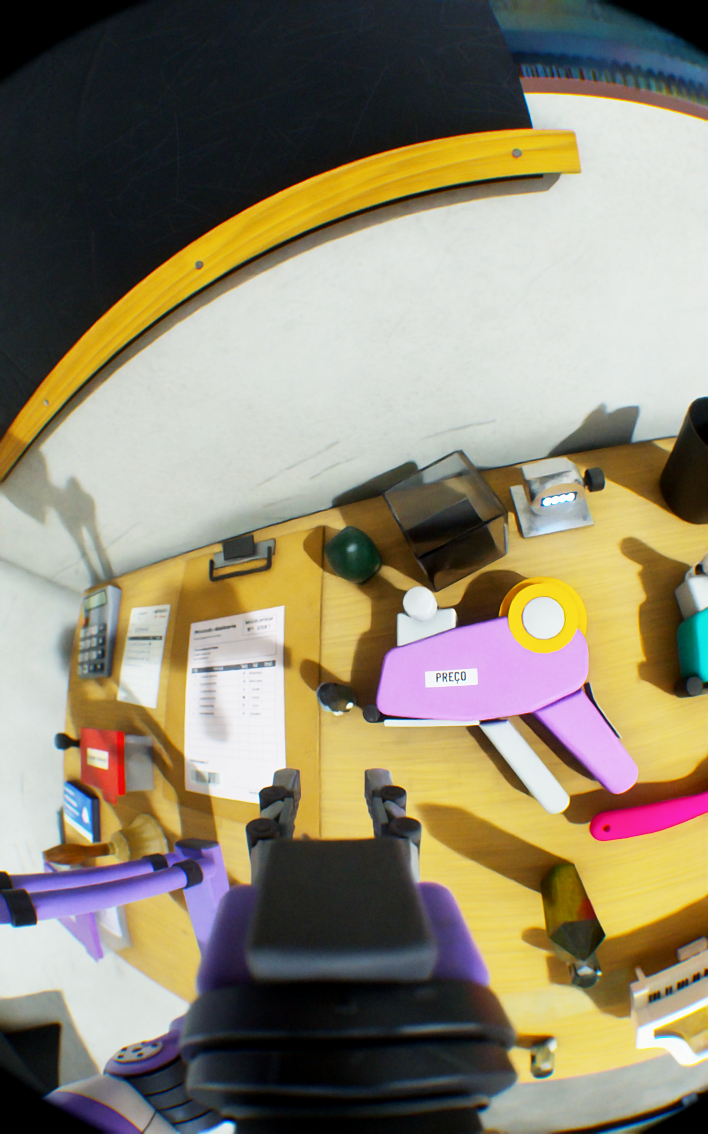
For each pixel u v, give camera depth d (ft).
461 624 1.020
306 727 1.051
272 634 1.220
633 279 0.527
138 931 0.906
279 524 1.429
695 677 0.630
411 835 0.360
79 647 1.619
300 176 0.384
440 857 0.779
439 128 0.293
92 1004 0.709
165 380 0.796
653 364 0.748
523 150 0.290
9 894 0.224
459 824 0.803
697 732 0.646
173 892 0.956
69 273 0.427
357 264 0.583
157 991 1.245
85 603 1.712
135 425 0.918
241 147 0.305
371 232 0.514
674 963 0.344
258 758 1.060
